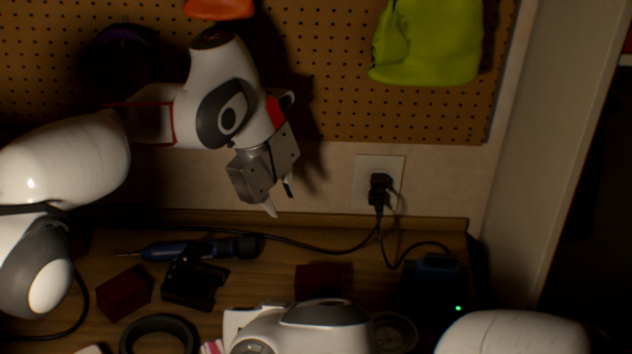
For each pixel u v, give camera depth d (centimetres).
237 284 178.1
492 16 156.0
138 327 167.1
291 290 177.2
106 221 189.7
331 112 169.7
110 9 157.4
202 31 159.6
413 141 173.3
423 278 170.3
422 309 171.5
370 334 119.2
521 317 98.5
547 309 202.9
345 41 160.0
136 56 163.2
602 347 93.0
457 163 179.2
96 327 170.2
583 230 176.6
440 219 187.2
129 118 143.0
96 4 156.8
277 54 162.1
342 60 162.4
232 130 141.9
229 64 142.6
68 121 122.1
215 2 150.6
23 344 167.2
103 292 169.4
